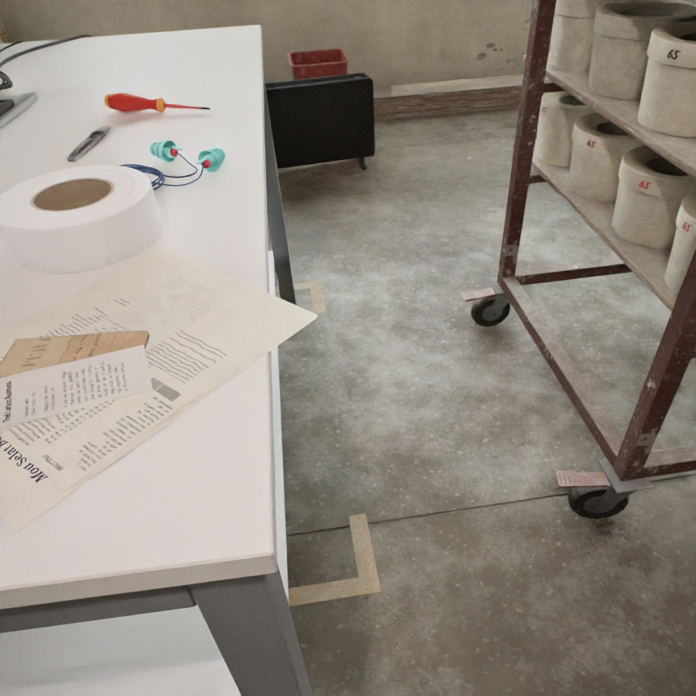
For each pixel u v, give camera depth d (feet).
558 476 4.277
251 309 1.777
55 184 2.141
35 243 1.916
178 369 1.578
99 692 2.981
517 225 5.565
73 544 1.180
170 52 4.342
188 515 1.221
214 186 2.481
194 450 1.357
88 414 1.458
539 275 5.988
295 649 1.705
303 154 9.521
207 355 1.618
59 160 2.785
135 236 2.035
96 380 1.541
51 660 3.114
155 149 2.658
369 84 9.059
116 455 1.354
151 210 2.093
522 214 5.495
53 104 3.475
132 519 1.220
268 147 5.445
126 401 1.488
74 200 2.208
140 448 1.370
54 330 1.739
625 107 4.092
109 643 3.170
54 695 2.980
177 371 1.572
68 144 2.946
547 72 4.840
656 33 3.539
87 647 3.158
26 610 1.234
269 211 5.860
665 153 3.505
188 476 1.300
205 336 1.684
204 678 3.011
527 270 6.023
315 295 6.981
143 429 1.411
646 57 3.995
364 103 9.226
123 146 2.891
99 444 1.380
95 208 1.973
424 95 11.360
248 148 2.798
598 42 4.161
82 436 1.402
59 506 1.253
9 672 3.076
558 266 6.055
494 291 6.093
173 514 1.225
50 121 3.236
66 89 3.708
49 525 1.217
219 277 1.924
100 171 2.212
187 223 2.232
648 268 3.950
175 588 1.248
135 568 1.133
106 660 3.102
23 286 1.937
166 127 3.077
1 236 2.216
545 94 5.218
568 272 6.015
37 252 1.940
